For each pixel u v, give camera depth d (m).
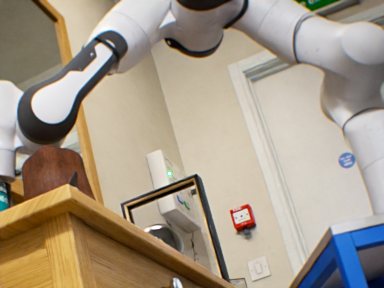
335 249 0.889
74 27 2.214
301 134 2.886
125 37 1.167
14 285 0.845
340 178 2.770
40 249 0.842
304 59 1.174
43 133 1.060
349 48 1.079
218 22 1.221
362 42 1.068
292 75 2.968
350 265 0.871
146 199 1.543
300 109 2.915
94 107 2.124
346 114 1.177
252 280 2.739
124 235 0.954
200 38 1.249
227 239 2.835
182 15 1.205
